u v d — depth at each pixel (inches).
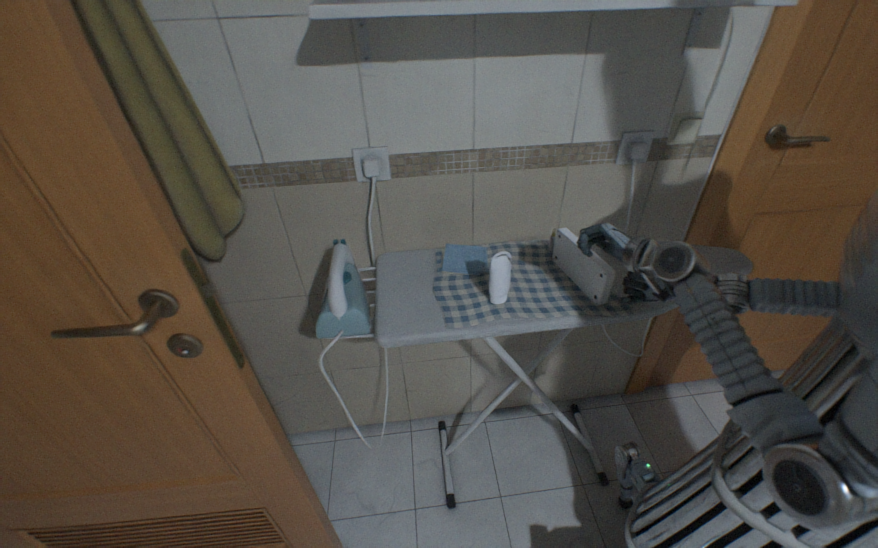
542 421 65.96
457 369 60.27
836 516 16.45
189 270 22.94
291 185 39.77
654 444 62.55
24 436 30.50
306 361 55.14
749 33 36.54
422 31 33.19
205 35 31.43
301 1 30.92
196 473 35.89
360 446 63.03
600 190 44.66
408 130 38.00
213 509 39.63
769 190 47.86
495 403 54.39
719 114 40.96
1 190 19.05
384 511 55.63
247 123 35.75
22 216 19.95
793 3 28.92
